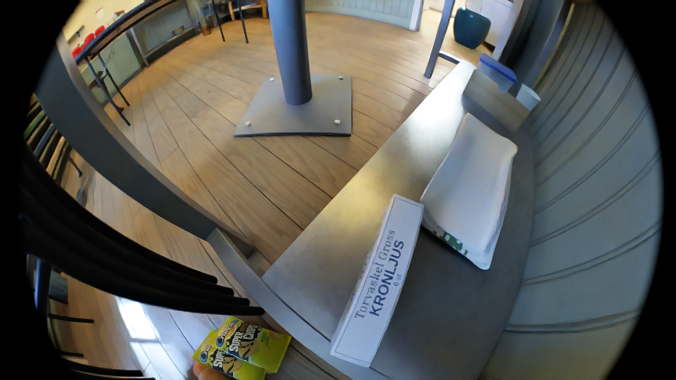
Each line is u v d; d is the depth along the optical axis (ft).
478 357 0.552
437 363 0.570
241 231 1.520
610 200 0.268
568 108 0.788
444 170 0.915
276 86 2.525
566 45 0.665
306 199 1.681
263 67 2.993
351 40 3.759
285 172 1.814
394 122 2.200
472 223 0.837
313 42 3.659
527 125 1.452
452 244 0.799
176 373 0.788
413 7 4.113
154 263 0.535
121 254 0.366
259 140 2.023
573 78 0.660
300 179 1.778
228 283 1.300
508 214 0.922
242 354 0.836
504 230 0.873
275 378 0.956
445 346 0.608
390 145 1.137
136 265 0.430
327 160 1.890
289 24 1.344
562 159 0.821
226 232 1.035
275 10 1.192
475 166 1.023
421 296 0.732
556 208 0.756
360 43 3.652
